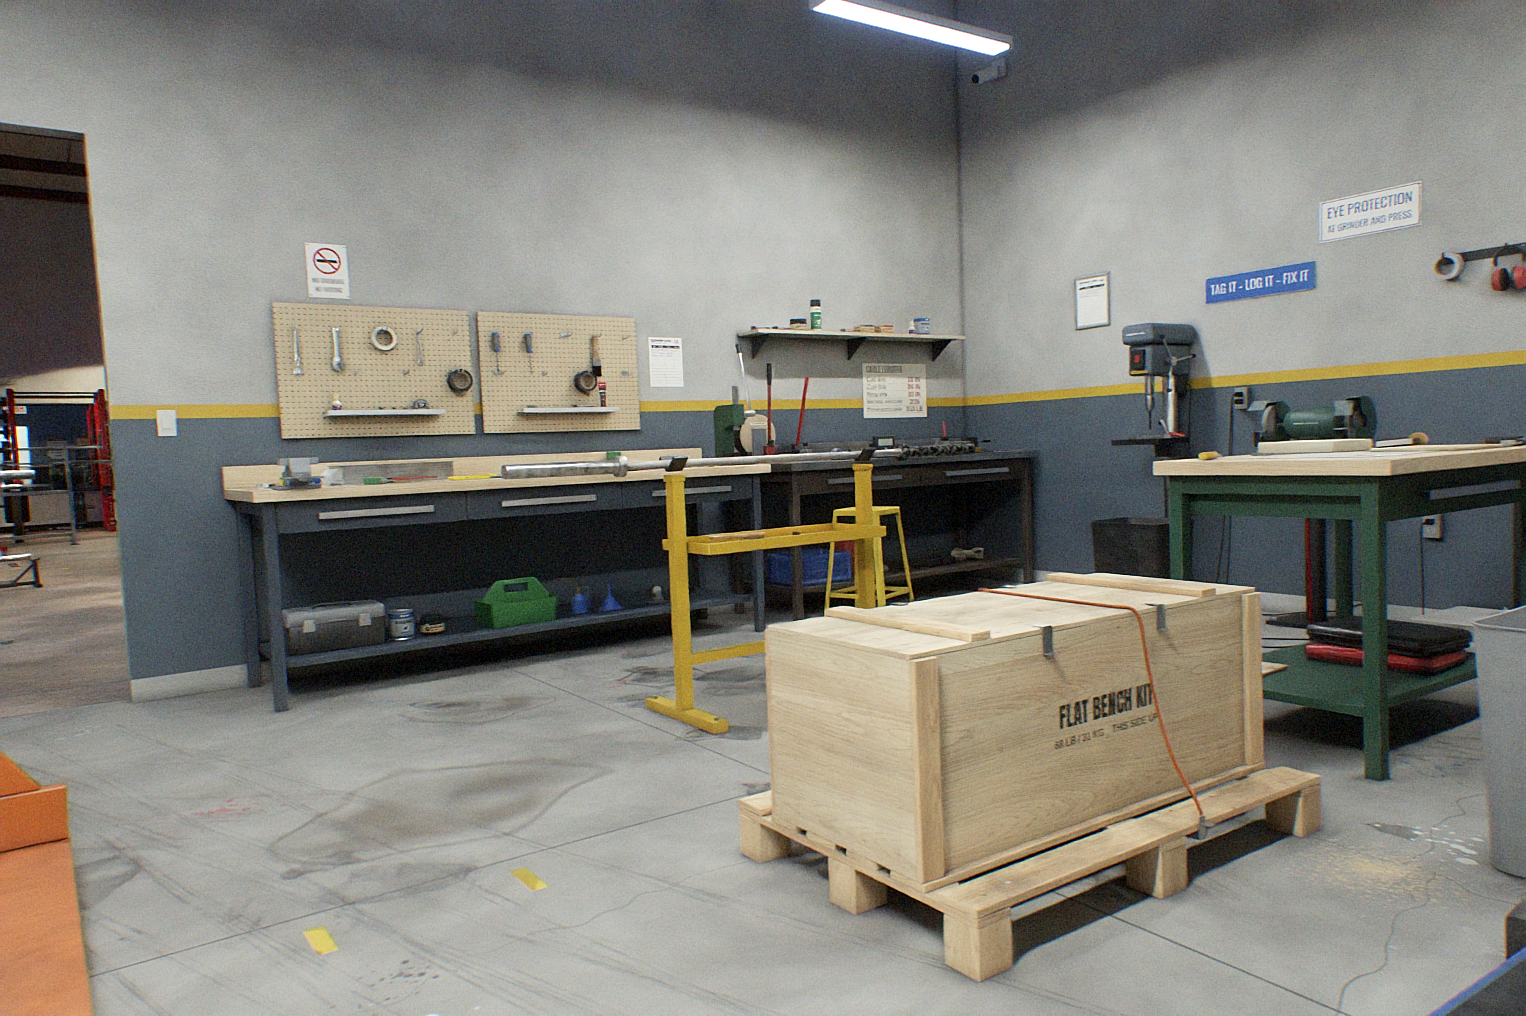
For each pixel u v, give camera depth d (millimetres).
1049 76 6653
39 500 18380
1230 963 2003
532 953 2142
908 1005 1890
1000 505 7216
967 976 1983
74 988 1927
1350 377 5283
